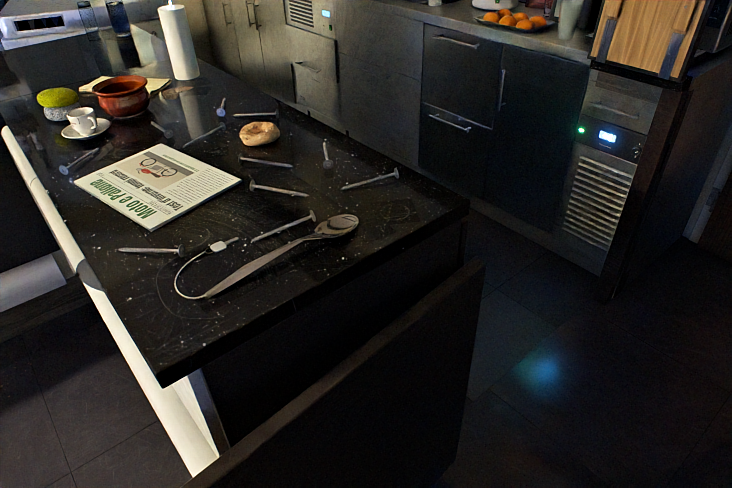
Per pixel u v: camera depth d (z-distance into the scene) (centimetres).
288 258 82.3
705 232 221.0
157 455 153.6
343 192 98.2
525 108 199.4
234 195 98.3
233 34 368.9
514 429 157.9
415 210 92.5
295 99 339.3
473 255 227.7
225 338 69.4
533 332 190.0
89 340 192.1
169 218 91.4
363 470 95.6
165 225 90.7
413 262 92.3
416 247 90.7
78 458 153.2
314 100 320.9
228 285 76.2
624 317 194.8
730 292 204.1
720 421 157.5
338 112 305.3
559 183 201.7
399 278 91.7
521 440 154.8
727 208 209.7
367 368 79.1
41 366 182.4
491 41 198.6
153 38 192.2
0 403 169.7
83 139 120.8
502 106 207.8
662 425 157.2
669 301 201.1
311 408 71.9
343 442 84.2
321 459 81.0
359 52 265.1
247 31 350.5
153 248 83.9
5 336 191.8
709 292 204.5
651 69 145.1
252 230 88.8
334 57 281.5
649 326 190.7
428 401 105.0
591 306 200.1
